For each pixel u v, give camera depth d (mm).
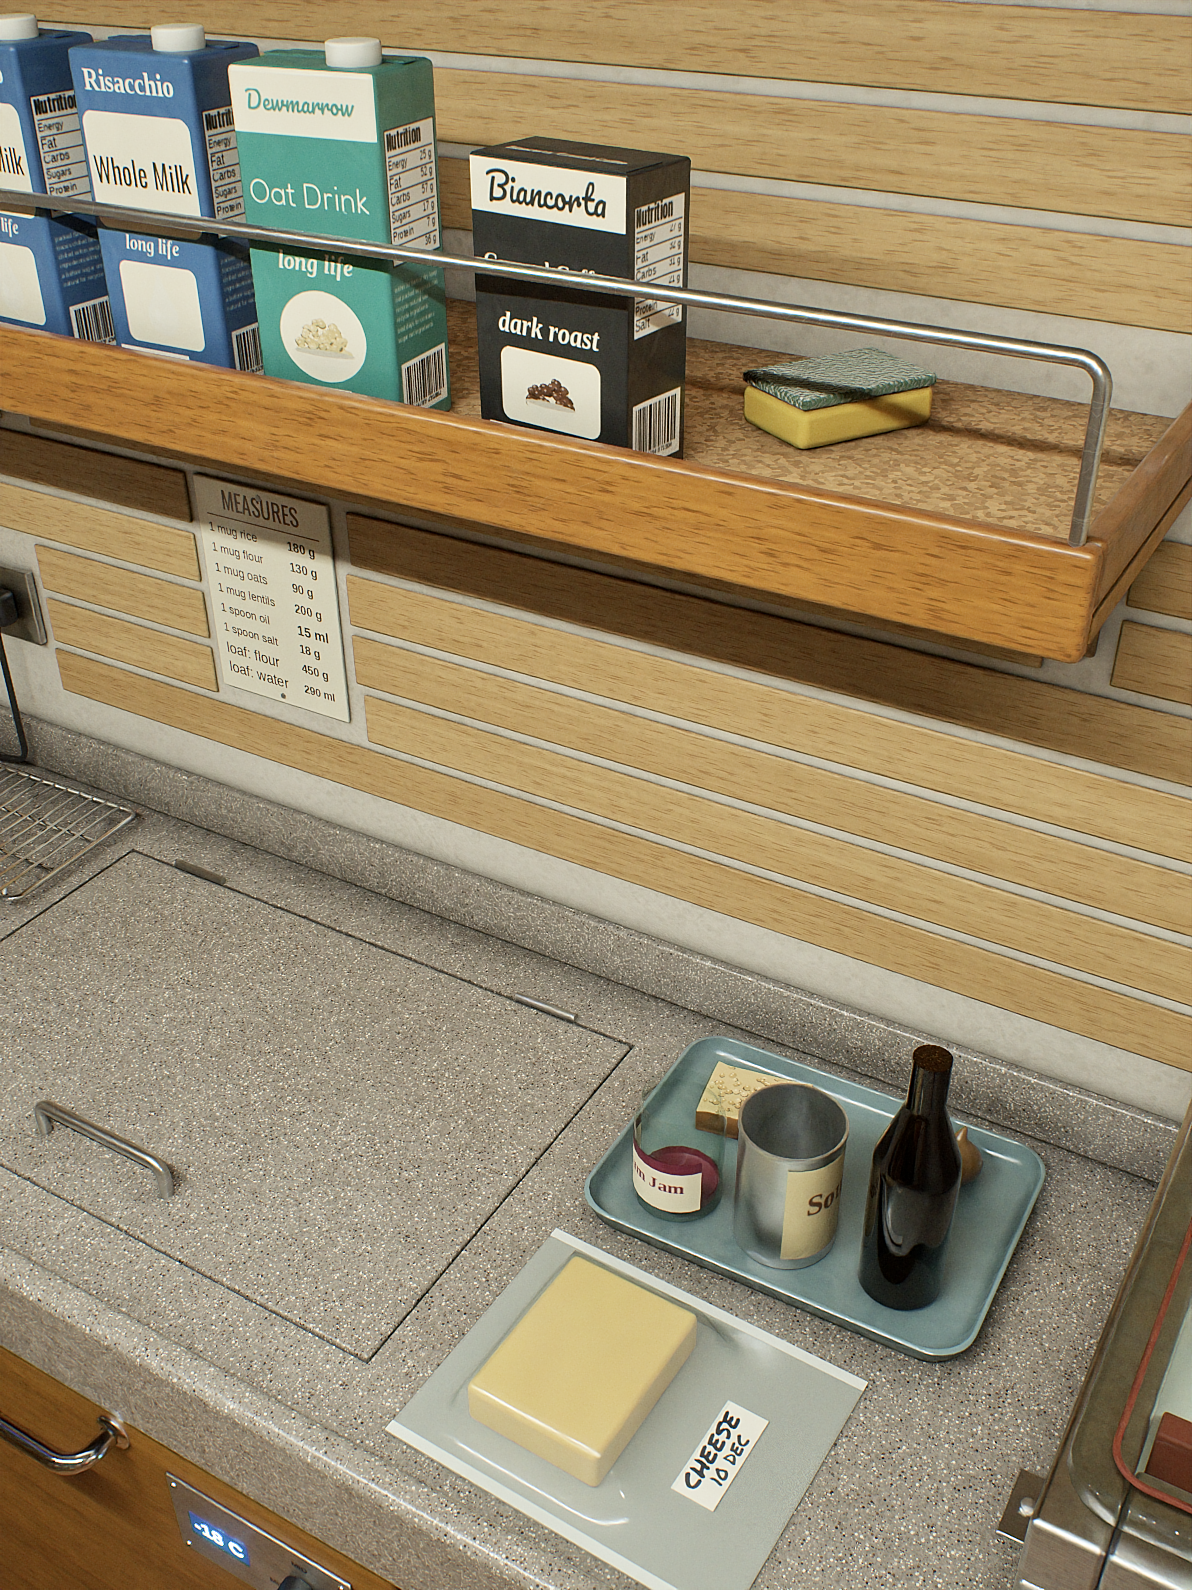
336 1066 1297
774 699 1162
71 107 929
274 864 1542
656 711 1231
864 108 923
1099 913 1110
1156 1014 1121
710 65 958
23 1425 1240
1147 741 1024
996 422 913
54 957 1419
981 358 963
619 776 1279
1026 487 828
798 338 1019
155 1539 1210
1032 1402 1024
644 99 990
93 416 957
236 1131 1234
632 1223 1127
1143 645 994
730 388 966
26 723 1667
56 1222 1157
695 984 1334
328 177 820
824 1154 1055
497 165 777
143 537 1441
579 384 808
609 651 1221
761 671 1156
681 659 1194
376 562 1304
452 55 1049
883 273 965
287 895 1499
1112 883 1089
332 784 1476
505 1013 1352
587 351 796
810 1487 974
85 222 962
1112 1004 1137
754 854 1244
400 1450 997
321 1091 1272
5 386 986
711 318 1044
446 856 1442
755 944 1296
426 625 1309
